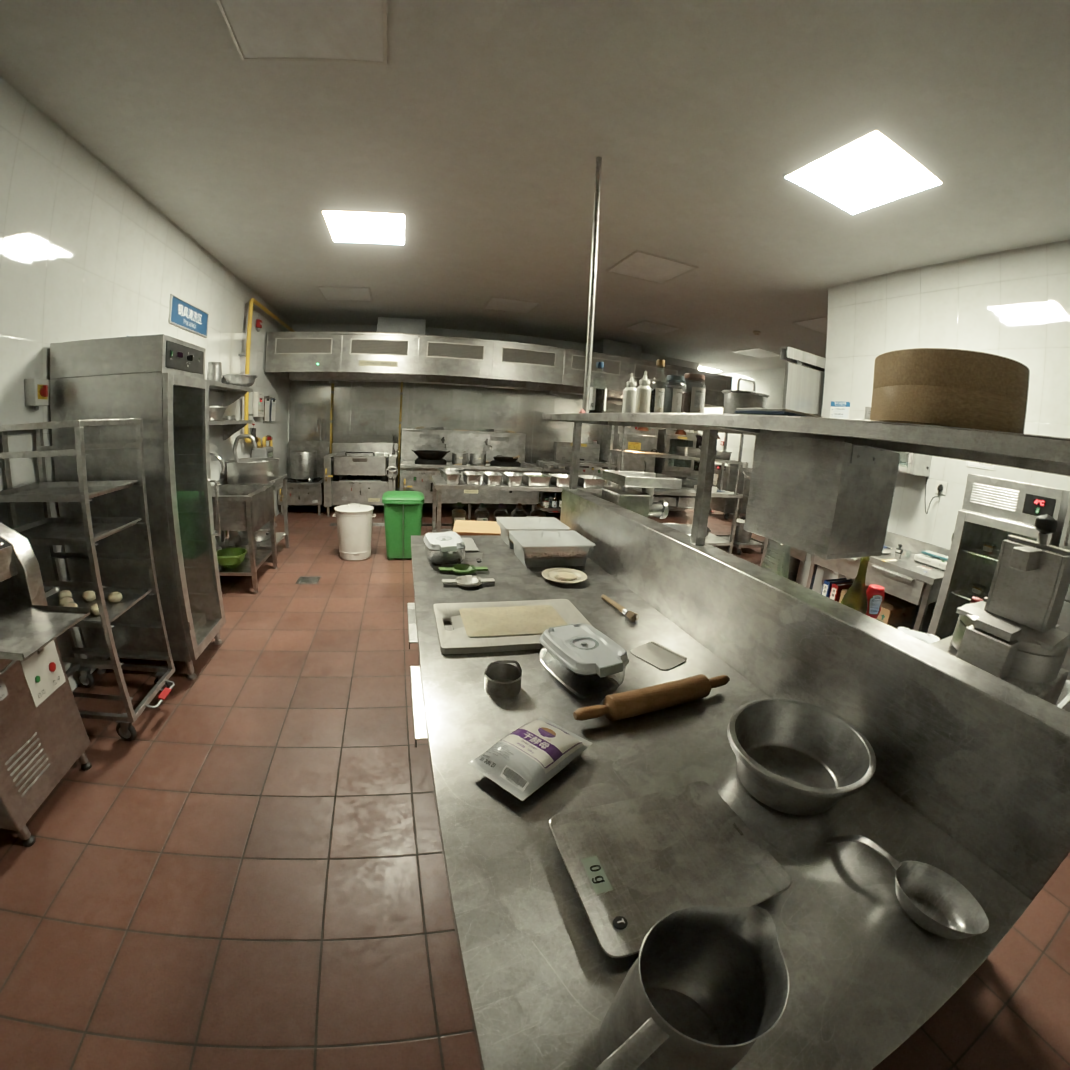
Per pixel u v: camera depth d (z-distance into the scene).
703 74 1.210
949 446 0.466
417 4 0.960
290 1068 0.556
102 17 0.696
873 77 0.971
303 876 1.096
